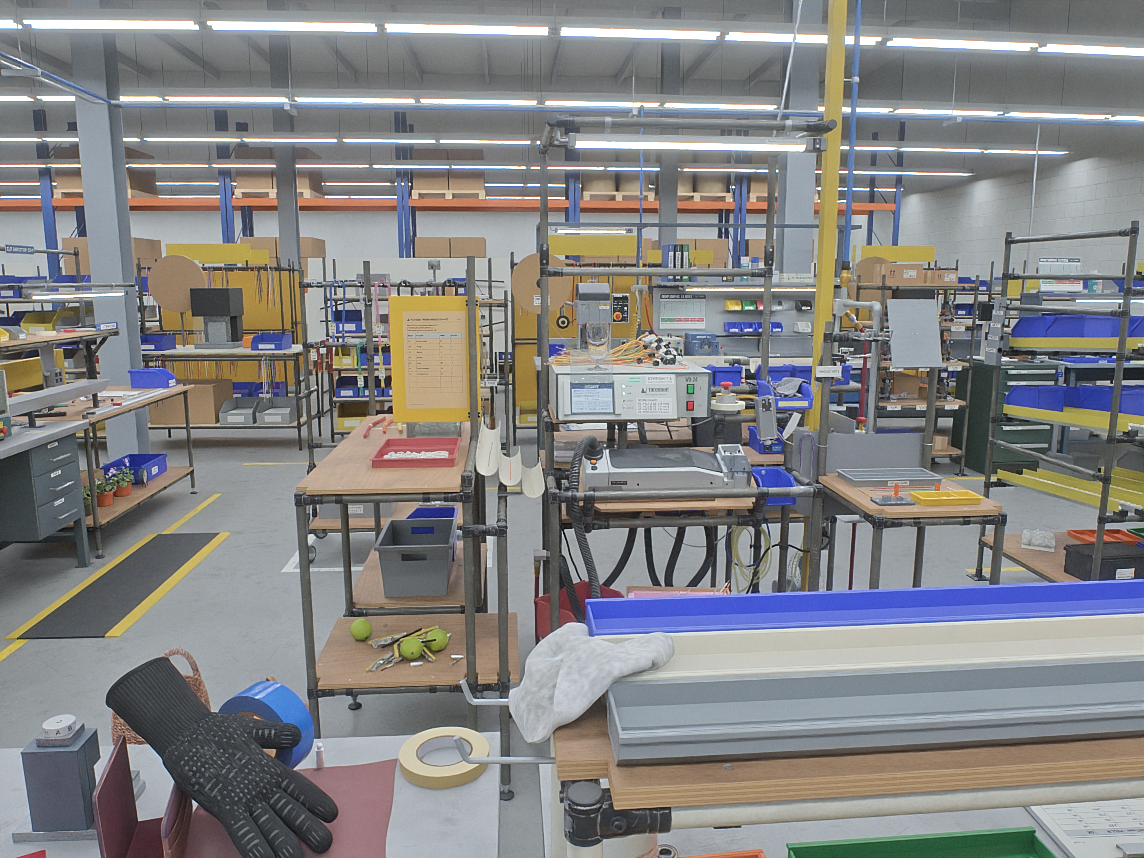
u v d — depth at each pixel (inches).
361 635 102.98
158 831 40.42
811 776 24.56
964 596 35.84
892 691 28.16
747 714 27.52
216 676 127.48
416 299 110.06
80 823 39.91
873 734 25.06
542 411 113.35
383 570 117.44
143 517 213.33
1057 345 147.63
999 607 35.96
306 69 693.74
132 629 144.50
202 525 206.54
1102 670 28.73
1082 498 141.59
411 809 42.83
